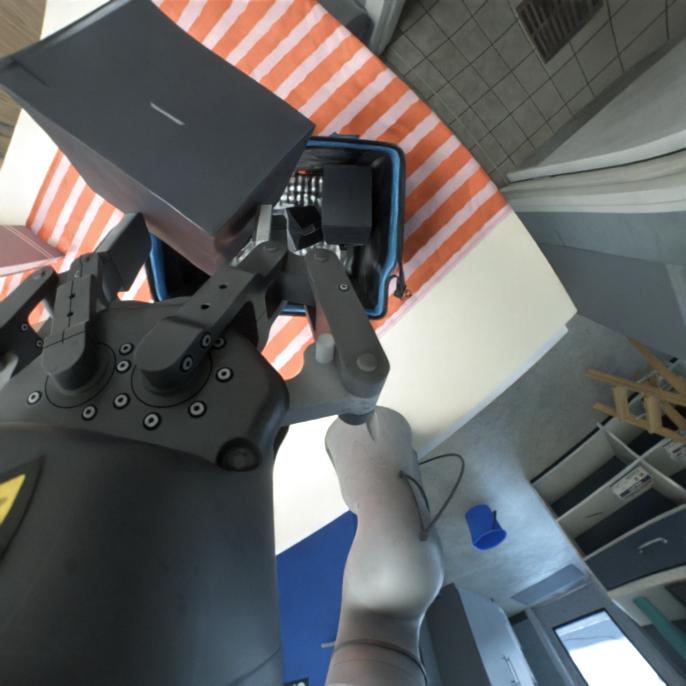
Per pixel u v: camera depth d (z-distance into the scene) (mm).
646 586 1134
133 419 59
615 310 1123
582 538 1699
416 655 316
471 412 776
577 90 1081
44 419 55
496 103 1120
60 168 506
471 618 2242
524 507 2152
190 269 455
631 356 1649
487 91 1101
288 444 791
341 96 495
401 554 394
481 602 2579
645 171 567
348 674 271
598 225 790
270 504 57
